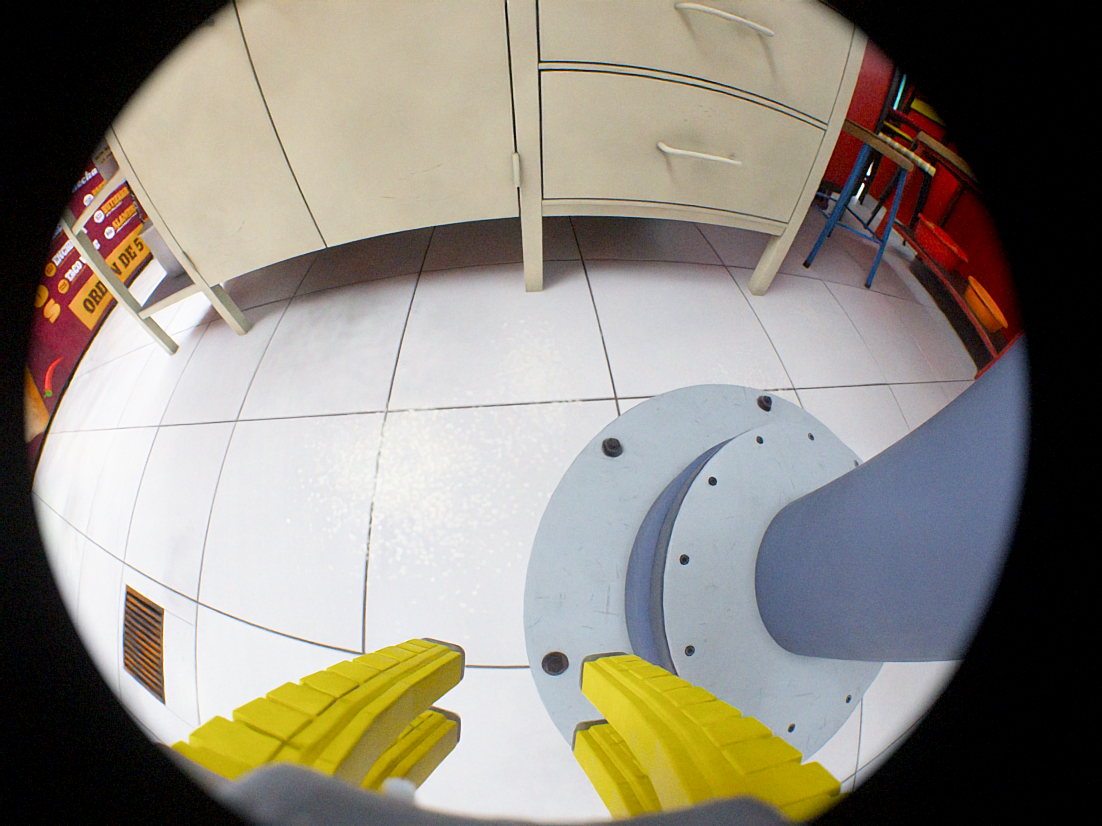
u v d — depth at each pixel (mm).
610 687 74
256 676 265
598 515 342
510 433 452
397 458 438
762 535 230
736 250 680
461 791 211
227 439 463
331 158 334
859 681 137
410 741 66
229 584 332
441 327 561
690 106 293
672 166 377
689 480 276
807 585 149
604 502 349
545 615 291
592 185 414
